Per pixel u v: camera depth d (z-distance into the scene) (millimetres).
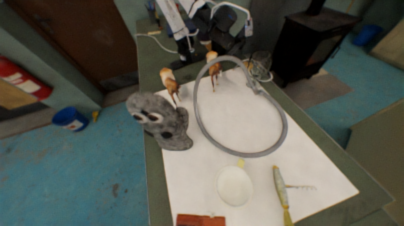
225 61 720
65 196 1265
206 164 411
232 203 323
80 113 1674
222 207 343
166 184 389
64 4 1244
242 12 1534
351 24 1233
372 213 316
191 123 505
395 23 1951
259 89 573
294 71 1525
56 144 1627
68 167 1435
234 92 577
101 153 1494
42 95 1348
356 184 344
